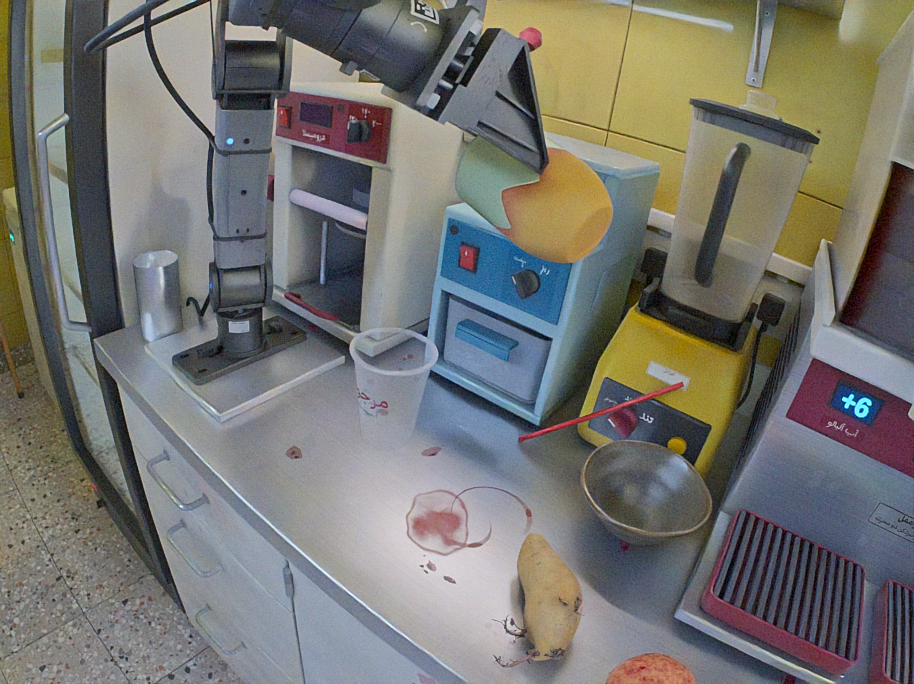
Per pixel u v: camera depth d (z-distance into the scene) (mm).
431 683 460
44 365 1635
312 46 305
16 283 1812
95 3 544
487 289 655
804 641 364
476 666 390
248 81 485
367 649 516
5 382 1821
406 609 431
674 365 577
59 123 594
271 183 800
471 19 287
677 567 503
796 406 465
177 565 926
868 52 519
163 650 1095
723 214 466
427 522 525
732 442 712
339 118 665
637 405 603
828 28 540
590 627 434
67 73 573
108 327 770
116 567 1269
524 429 684
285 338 750
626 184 604
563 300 602
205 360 671
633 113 753
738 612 399
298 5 272
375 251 710
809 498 481
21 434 1602
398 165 651
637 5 687
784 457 489
